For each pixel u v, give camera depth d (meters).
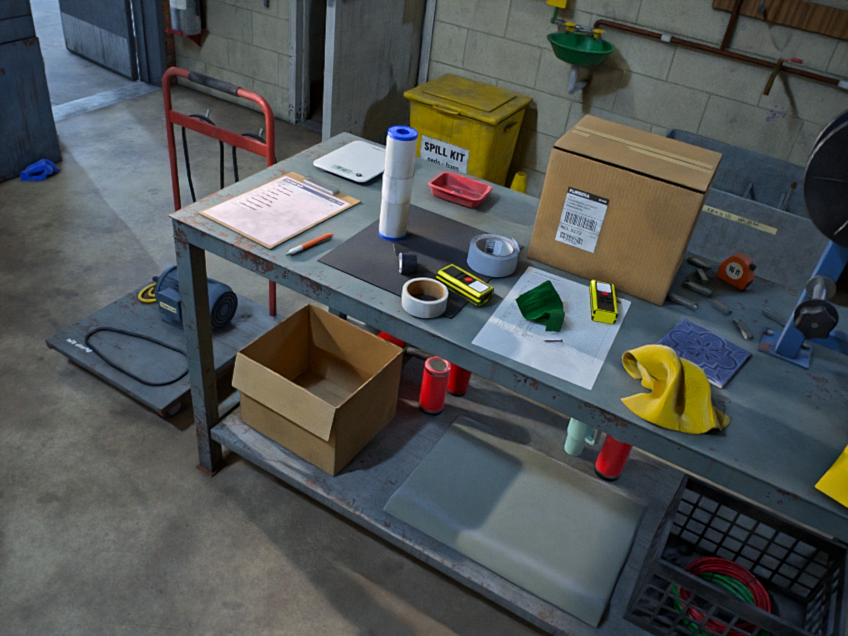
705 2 2.875
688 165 1.431
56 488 1.968
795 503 1.114
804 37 2.752
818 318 1.176
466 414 2.133
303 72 4.162
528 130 3.558
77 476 2.011
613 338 1.389
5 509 1.891
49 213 3.161
